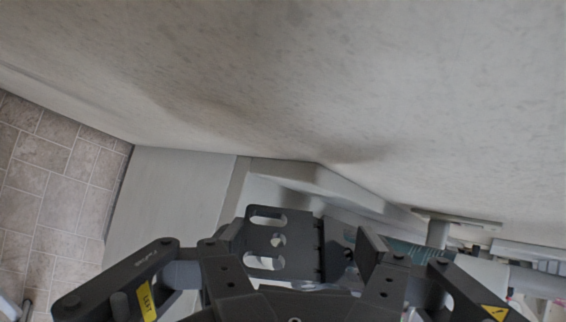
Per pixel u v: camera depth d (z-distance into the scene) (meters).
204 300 0.077
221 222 0.266
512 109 0.054
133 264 0.075
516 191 0.111
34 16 0.077
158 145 0.525
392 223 0.420
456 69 0.050
